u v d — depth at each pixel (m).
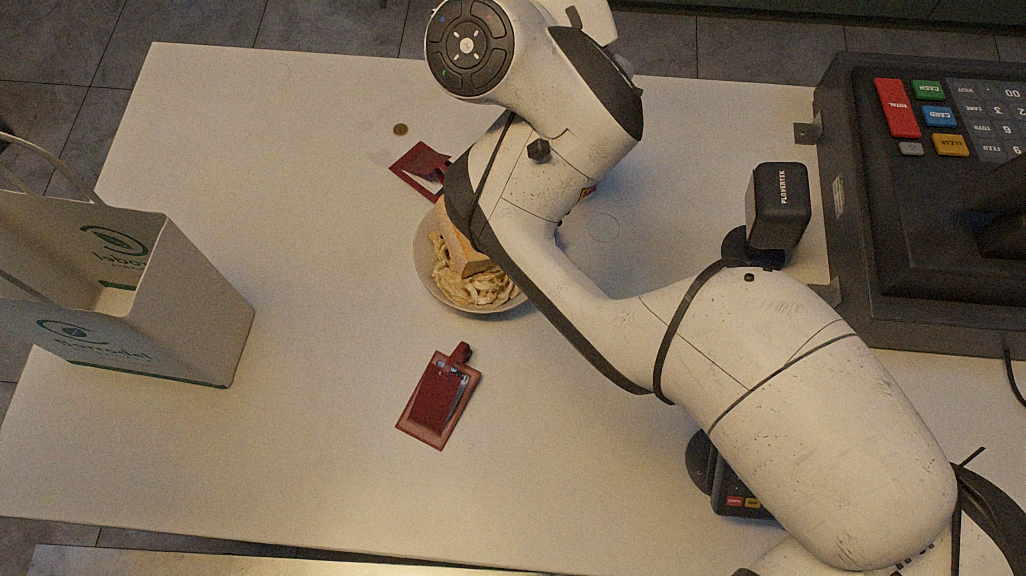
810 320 0.399
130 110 1.113
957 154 0.854
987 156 0.862
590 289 0.518
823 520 0.370
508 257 0.539
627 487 0.868
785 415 0.379
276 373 0.933
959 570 0.399
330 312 0.968
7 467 0.885
